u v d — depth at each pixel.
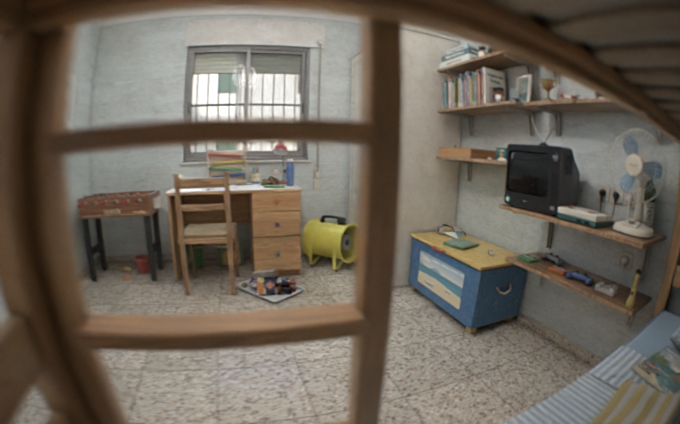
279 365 1.542
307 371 1.506
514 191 1.619
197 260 2.817
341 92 3.154
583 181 1.439
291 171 2.768
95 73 2.377
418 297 2.383
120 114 2.563
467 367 1.499
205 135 0.311
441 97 2.360
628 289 1.123
